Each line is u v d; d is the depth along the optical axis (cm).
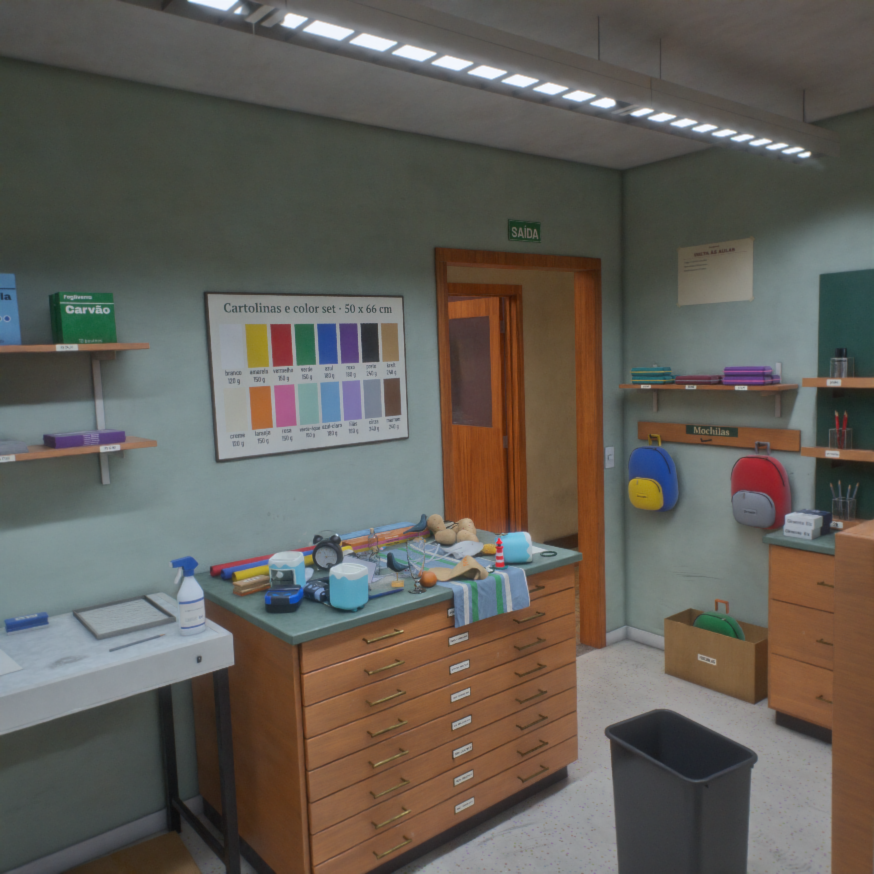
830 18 242.4
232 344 299.7
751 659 376.1
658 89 241.2
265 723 249.3
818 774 316.1
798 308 370.1
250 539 311.0
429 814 265.1
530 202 396.0
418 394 359.1
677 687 398.9
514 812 297.0
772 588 345.1
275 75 271.4
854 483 356.3
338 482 335.0
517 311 563.8
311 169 317.5
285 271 313.1
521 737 291.3
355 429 337.2
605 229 433.5
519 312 565.2
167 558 290.5
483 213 376.8
